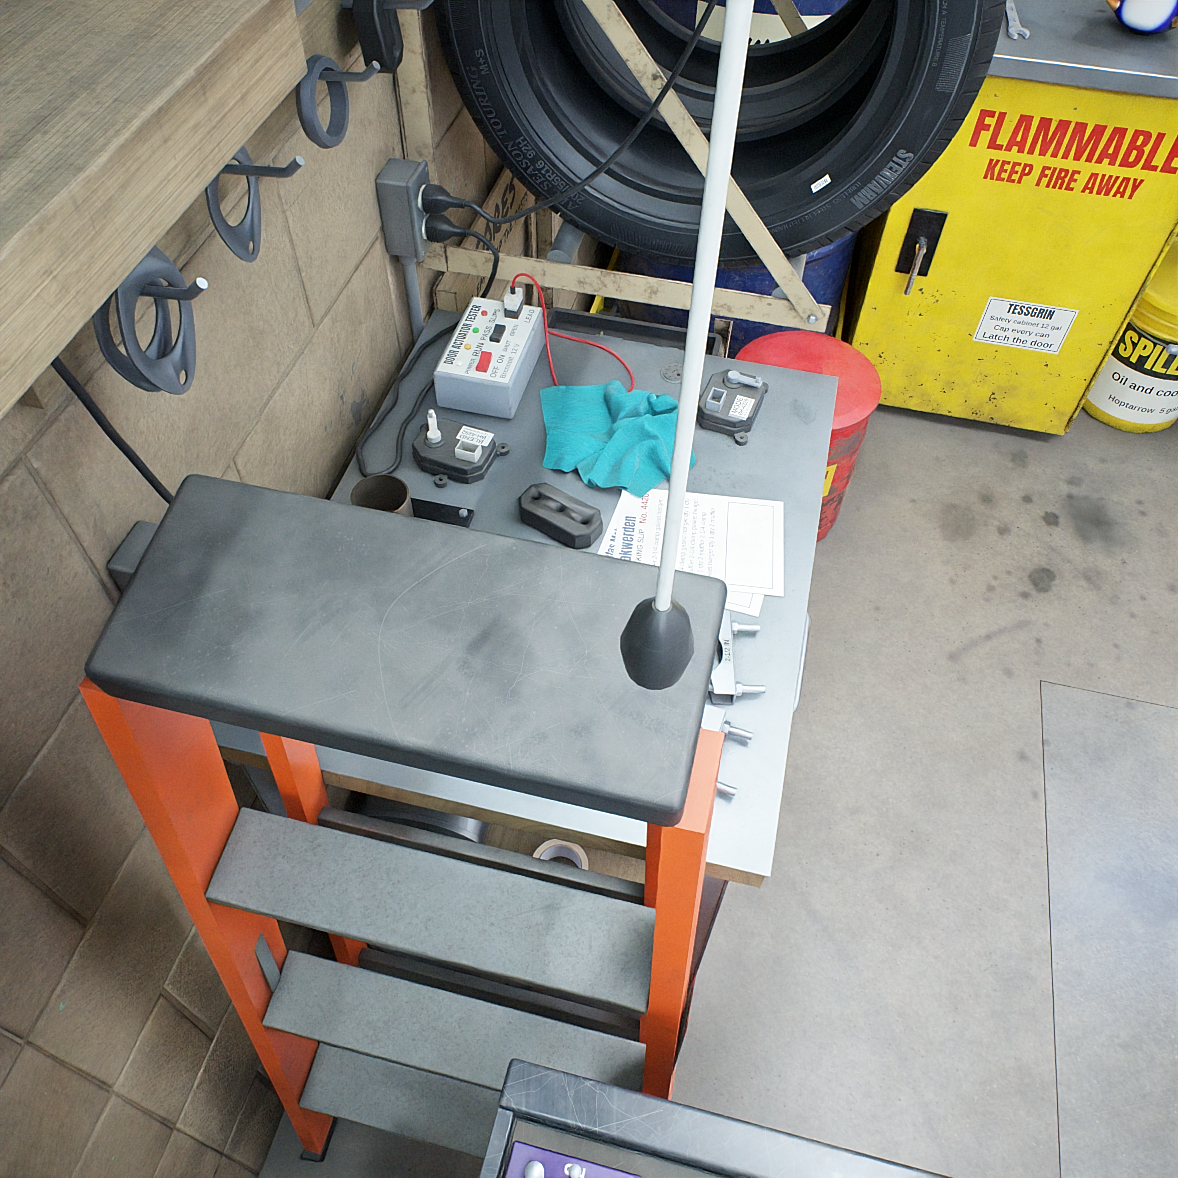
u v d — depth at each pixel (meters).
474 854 0.952
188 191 0.325
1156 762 1.929
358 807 1.588
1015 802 1.873
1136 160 1.896
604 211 1.275
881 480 2.380
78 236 0.279
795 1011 1.638
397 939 0.787
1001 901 1.756
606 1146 0.645
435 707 0.559
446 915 0.795
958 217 2.068
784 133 1.311
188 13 0.338
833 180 1.176
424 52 1.248
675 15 1.851
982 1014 1.640
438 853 0.961
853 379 2.016
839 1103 1.555
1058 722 1.980
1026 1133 1.534
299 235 1.022
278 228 0.978
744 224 1.197
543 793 0.557
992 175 1.984
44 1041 0.866
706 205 0.256
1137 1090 1.573
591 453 1.188
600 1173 0.624
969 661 2.066
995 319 2.228
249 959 0.957
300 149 0.989
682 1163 0.643
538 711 0.557
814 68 1.338
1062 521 2.308
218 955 0.913
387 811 1.470
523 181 1.284
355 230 1.150
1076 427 2.503
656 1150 0.635
